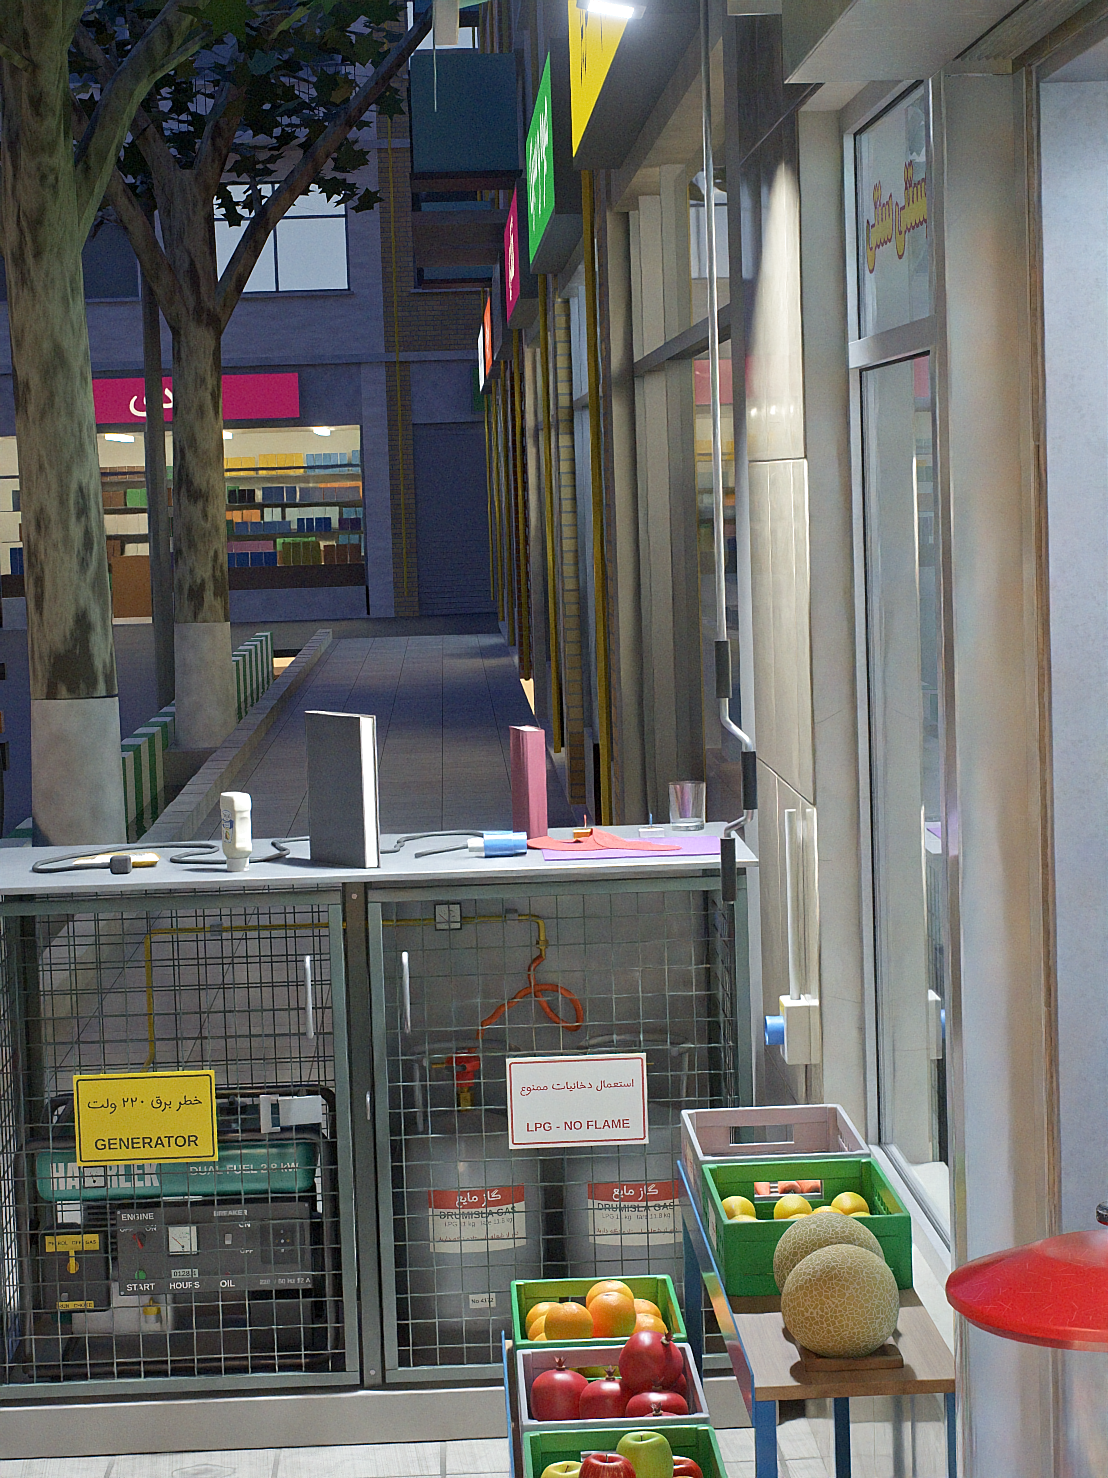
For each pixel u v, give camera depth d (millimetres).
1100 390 3259
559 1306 4611
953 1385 3729
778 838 6025
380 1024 5769
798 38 3176
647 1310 4808
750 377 6247
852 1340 3766
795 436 5487
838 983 5449
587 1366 4486
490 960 6404
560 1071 5784
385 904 6387
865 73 3262
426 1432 5832
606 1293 4672
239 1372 5979
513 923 6331
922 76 3303
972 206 3323
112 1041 5766
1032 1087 3403
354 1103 5807
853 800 5424
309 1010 5721
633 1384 4349
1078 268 3248
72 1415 5805
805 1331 3781
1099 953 3307
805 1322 3776
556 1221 6453
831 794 5421
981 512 3350
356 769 5817
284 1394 5824
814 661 5402
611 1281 4748
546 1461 4099
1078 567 3273
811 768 5425
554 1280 4872
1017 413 3343
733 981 5814
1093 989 3310
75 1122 5759
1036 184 3259
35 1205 5785
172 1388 5810
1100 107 3235
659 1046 6431
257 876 5761
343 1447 5821
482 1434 5836
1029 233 3264
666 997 5795
